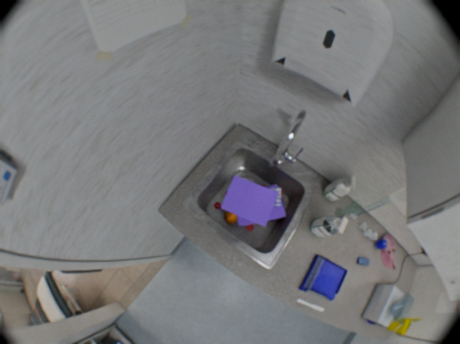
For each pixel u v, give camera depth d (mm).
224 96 582
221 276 1258
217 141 789
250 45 418
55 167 181
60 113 148
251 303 1135
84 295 1003
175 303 1124
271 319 1044
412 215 155
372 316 288
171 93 361
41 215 170
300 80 423
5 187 67
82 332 386
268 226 760
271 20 296
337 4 108
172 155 536
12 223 89
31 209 141
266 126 716
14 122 66
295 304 451
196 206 632
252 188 718
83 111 190
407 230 406
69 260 276
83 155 237
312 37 211
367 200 561
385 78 204
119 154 331
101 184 320
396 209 428
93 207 323
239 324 1036
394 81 186
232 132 797
